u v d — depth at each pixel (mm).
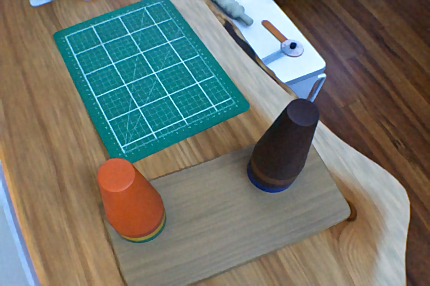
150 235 430
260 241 457
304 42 765
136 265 433
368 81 1562
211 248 450
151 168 514
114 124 540
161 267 434
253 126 557
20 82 569
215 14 665
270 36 767
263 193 488
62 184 493
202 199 479
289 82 716
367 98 1518
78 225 468
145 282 424
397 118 1480
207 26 648
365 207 505
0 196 436
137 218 366
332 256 470
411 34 1731
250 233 462
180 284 426
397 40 1701
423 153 1408
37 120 538
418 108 1514
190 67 599
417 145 1424
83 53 600
